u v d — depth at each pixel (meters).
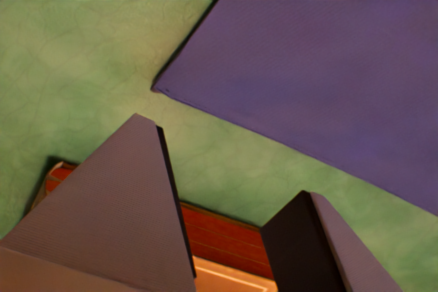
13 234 0.078
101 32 0.407
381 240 0.522
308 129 0.433
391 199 0.494
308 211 0.128
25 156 0.469
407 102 0.416
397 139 0.436
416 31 0.387
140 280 0.087
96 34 0.408
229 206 0.499
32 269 0.074
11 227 0.514
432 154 0.444
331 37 0.391
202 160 0.471
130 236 0.091
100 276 0.083
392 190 0.471
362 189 0.488
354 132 0.433
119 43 0.412
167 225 0.097
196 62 0.406
